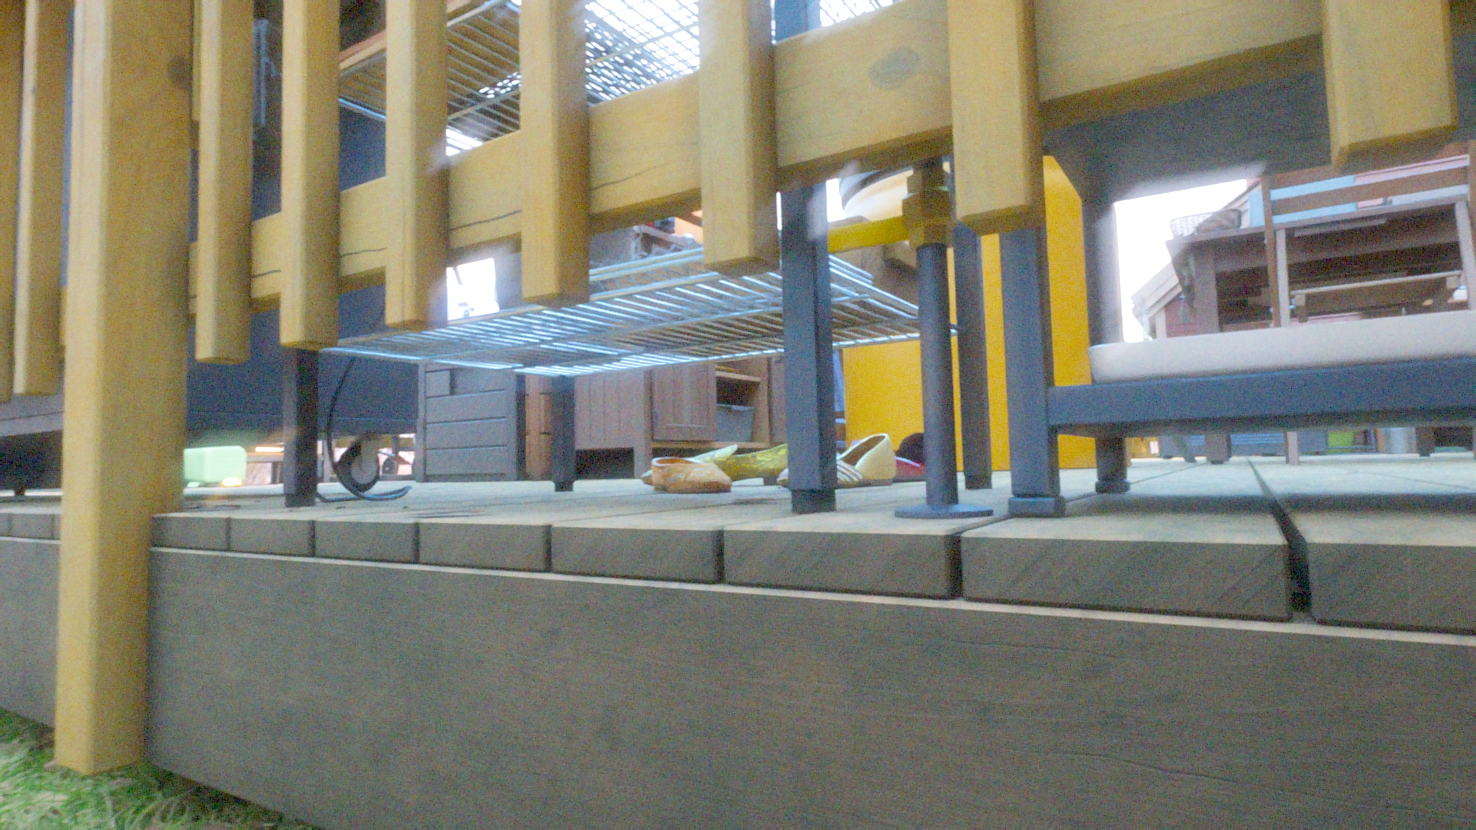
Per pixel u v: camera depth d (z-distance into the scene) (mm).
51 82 1159
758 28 515
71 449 896
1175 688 364
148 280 914
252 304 886
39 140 1143
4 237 1242
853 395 2846
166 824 928
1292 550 468
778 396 3523
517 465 3053
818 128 514
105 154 887
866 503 740
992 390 2476
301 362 995
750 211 496
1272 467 1904
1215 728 355
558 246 583
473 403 3203
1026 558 402
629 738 528
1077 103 436
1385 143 333
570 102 602
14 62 1265
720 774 490
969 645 414
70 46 1360
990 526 451
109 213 886
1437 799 315
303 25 774
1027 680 398
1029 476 507
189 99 962
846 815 446
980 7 423
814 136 516
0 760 1180
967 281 1014
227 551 822
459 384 3282
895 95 487
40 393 1129
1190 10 405
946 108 470
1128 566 378
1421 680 319
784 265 630
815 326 614
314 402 1006
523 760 579
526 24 607
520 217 657
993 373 2478
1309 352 441
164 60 941
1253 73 407
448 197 706
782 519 543
